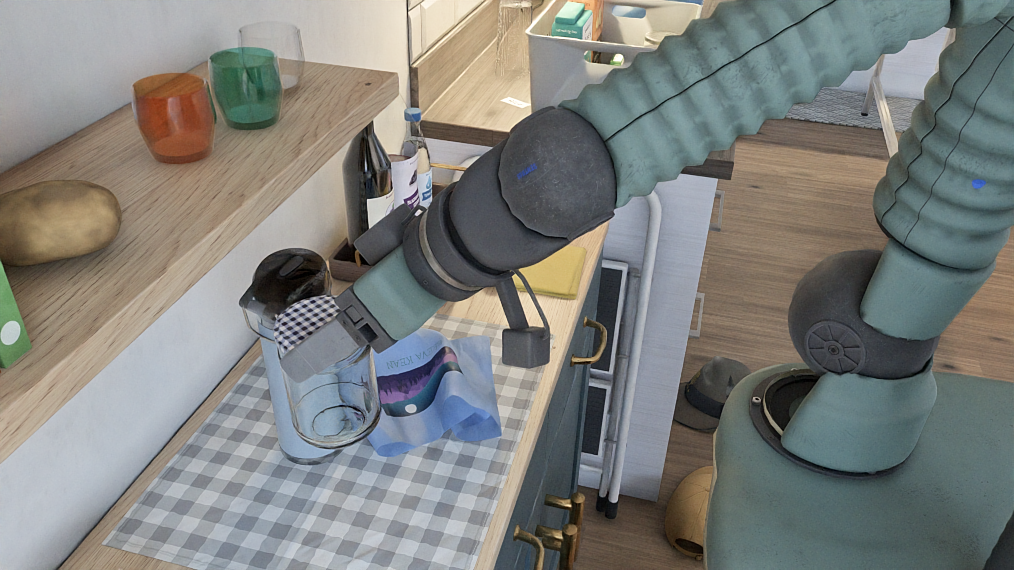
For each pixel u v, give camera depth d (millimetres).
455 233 495
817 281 621
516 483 949
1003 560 500
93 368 513
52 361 485
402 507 913
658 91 421
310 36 1168
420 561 854
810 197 3406
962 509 622
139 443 938
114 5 784
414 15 1527
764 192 3431
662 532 1927
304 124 792
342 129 807
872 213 3305
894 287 560
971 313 2731
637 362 1726
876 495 631
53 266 570
